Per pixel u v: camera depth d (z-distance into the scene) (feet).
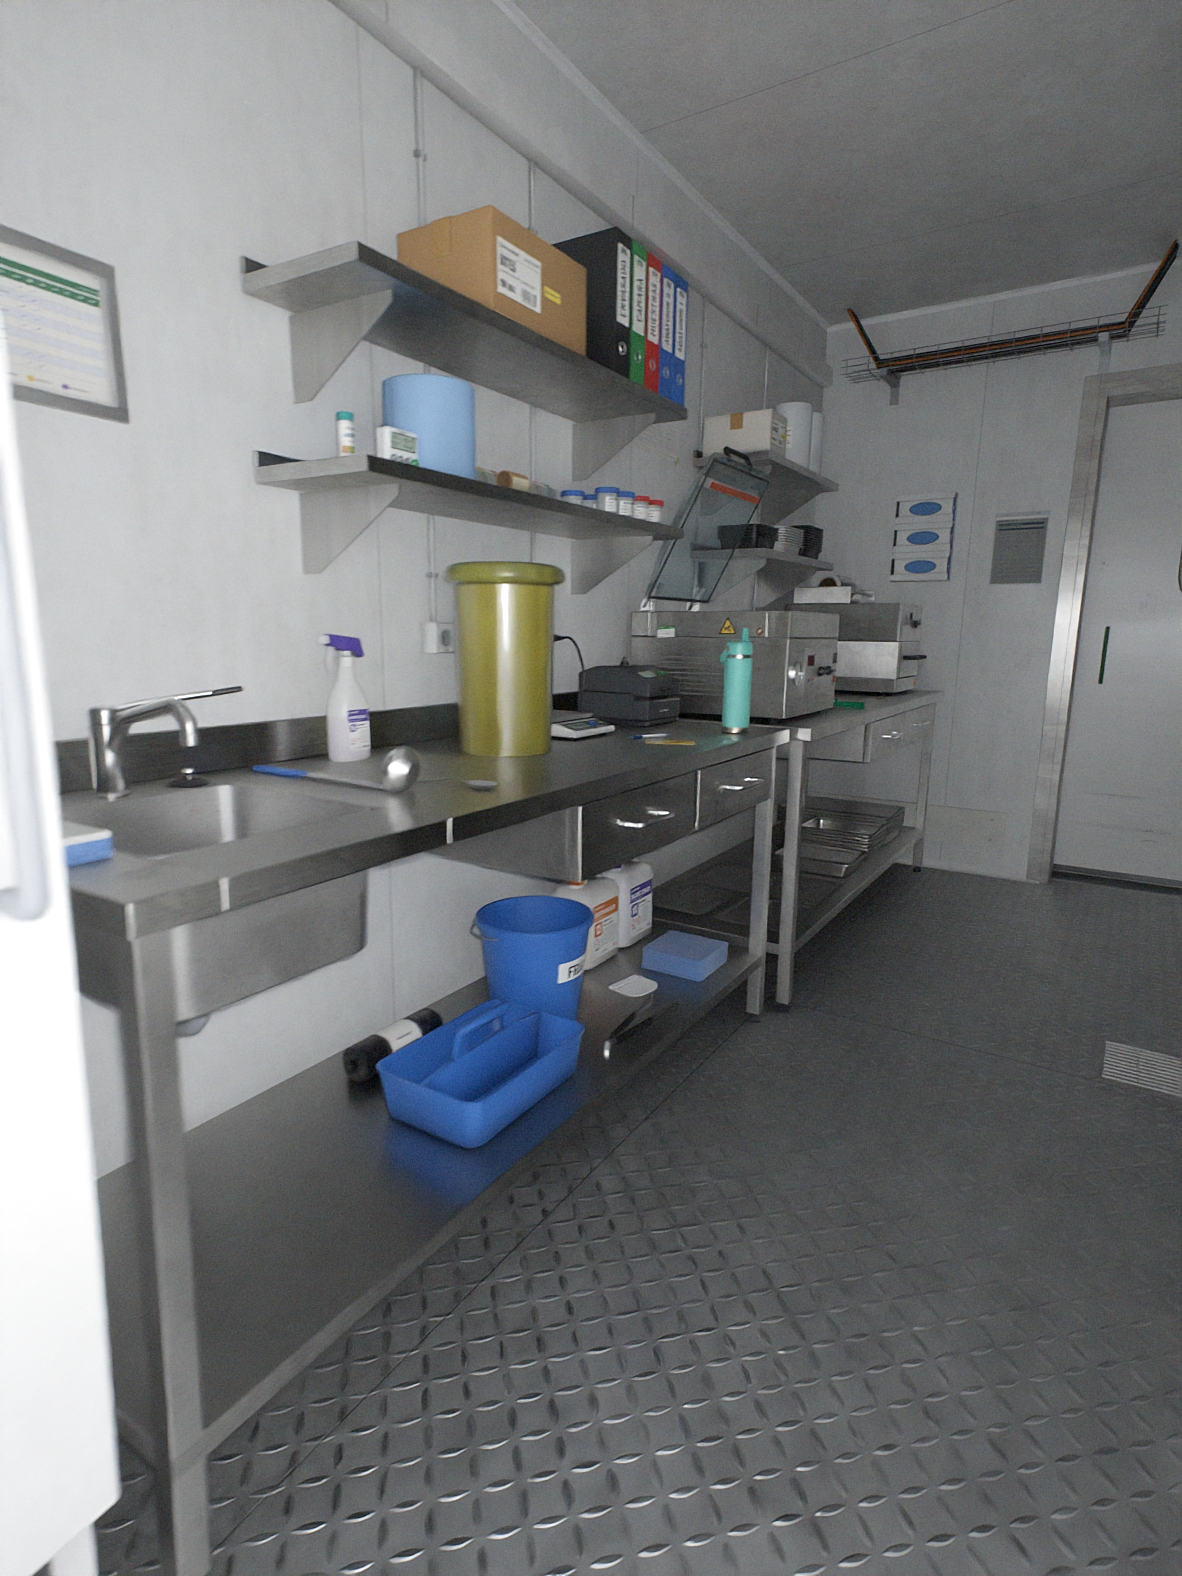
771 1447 4.171
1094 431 12.307
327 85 5.676
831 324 13.899
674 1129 6.729
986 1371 4.618
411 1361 4.615
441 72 6.275
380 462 5.000
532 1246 5.454
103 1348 2.699
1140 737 13.197
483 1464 4.070
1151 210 10.282
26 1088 2.412
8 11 4.192
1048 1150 6.560
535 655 6.037
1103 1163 6.420
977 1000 9.179
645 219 8.701
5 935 2.321
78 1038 2.517
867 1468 4.083
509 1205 5.832
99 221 4.596
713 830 12.368
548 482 8.125
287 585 5.789
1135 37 7.378
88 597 4.726
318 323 5.460
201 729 5.227
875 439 13.890
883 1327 4.881
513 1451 4.132
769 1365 4.618
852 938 10.963
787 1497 3.943
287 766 5.562
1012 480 12.957
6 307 4.276
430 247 5.955
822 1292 5.121
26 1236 2.462
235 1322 3.956
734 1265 5.319
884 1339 4.800
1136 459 12.727
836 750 10.356
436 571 6.977
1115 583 13.076
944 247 11.175
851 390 13.978
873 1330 4.859
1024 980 9.730
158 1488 3.420
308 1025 6.361
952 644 13.724
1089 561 13.142
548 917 7.294
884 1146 6.559
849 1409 4.377
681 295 7.773
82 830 3.315
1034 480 12.808
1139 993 9.444
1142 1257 5.480
